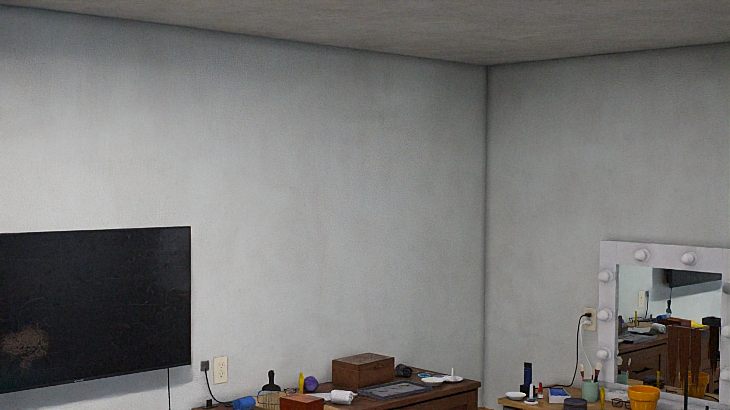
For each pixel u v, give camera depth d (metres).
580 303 4.660
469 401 4.331
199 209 3.841
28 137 3.334
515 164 4.947
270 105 4.076
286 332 4.174
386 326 4.605
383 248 4.576
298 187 4.197
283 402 3.779
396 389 4.181
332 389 4.194
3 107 3.268
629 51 4.411
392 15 3.462
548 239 4.798
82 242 3.369
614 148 4.500
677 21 3.532
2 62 3.260
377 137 4.526
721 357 4.049
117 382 3.605
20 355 3.221
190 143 3.802
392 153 4.599
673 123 4.268
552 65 4.760
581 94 4.634
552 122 4.766
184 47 3.769
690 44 4.150
